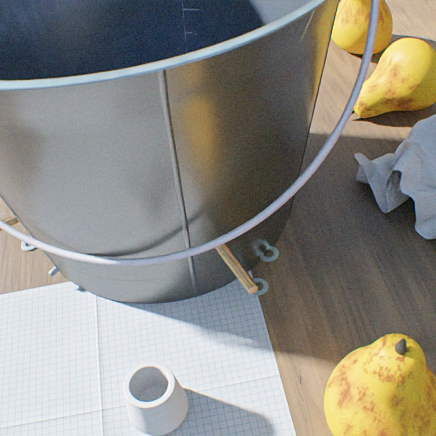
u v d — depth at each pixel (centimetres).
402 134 57.8
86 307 47.0
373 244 48.7
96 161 32.0
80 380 42.5
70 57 54.4
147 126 30.3
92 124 29.6
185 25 54.9
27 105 28.1
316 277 46.9
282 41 29.7
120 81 26.8
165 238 38.9
